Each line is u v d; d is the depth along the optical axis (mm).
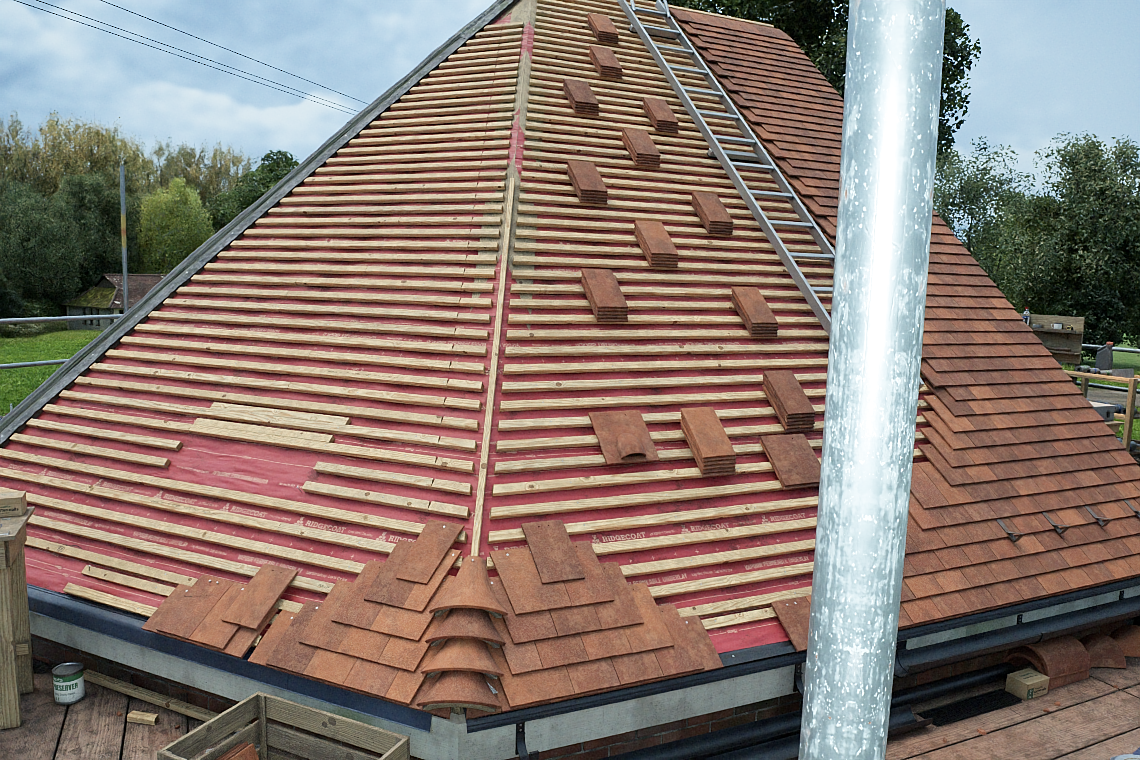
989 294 5189
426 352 3762
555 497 3223
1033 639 3456
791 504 3547
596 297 3947
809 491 3668
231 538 3269
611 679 2719
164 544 3384
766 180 5389
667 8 6360
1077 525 3985
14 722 3005
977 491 3915
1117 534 4026
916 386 433
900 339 422
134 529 3482
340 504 3287
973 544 3676
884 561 437
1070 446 4396
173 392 4003
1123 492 4275
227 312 4389
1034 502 3996
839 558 443
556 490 3242
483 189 4524
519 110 5022
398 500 3178
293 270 4456
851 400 433
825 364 4270
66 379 4302
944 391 4391
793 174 5409
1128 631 3952
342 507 3272
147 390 4079
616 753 3060
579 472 3341
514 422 3372
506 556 2938
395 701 2582
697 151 5309
